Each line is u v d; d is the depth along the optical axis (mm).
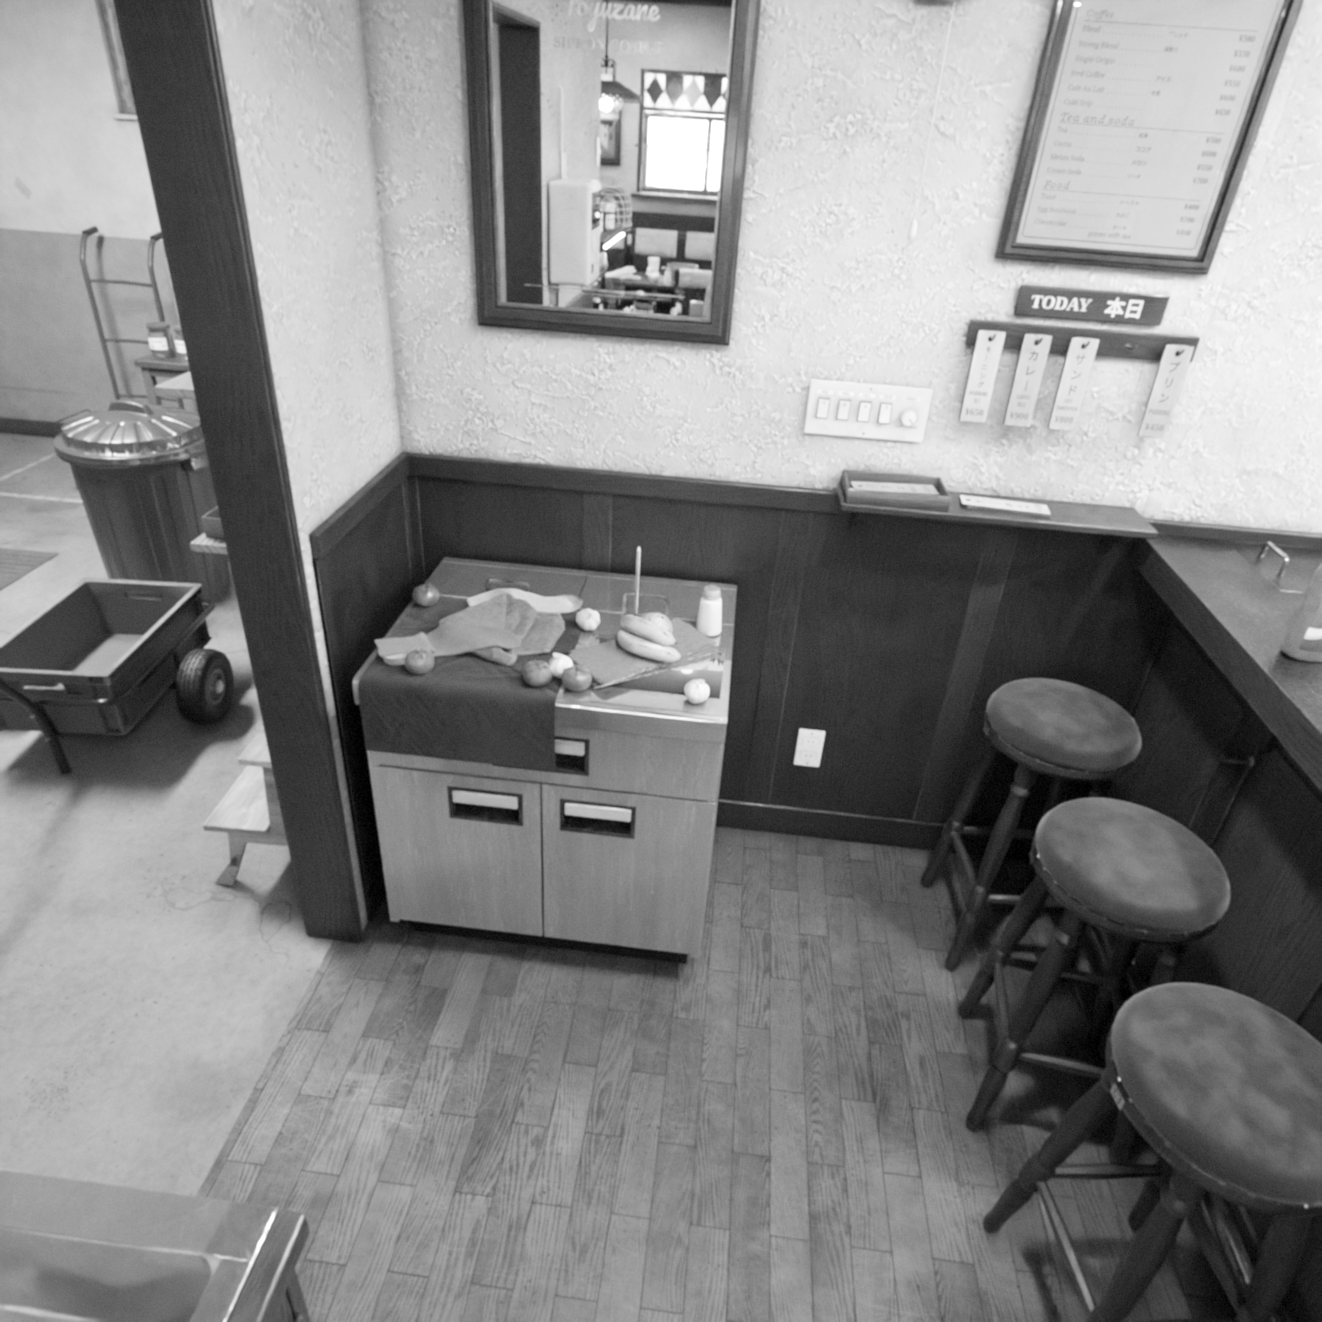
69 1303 921
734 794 2619
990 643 2290
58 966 2130
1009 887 2531
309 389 1703
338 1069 1945
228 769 2780
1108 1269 1687
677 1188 1769
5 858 2414
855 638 2323
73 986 2086
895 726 2445
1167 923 1530
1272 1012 1360
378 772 1937
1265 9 1603
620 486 2167
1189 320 1877
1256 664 1588
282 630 1790
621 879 2022
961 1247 1705
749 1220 1725
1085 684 2321
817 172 1811
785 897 2450
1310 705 1472
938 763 2488
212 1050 1966
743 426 2084
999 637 2279
